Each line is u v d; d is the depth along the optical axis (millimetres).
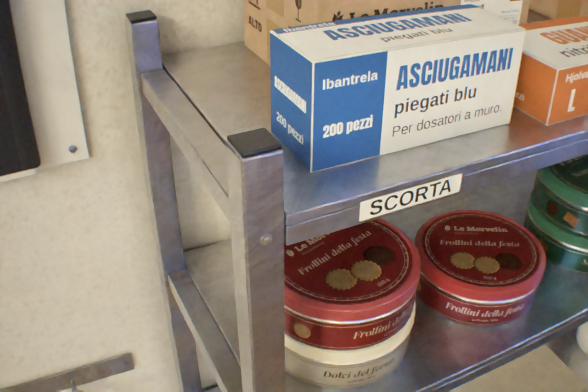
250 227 502
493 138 622
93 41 765
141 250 960
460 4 697
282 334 584
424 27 581
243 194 483
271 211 503
